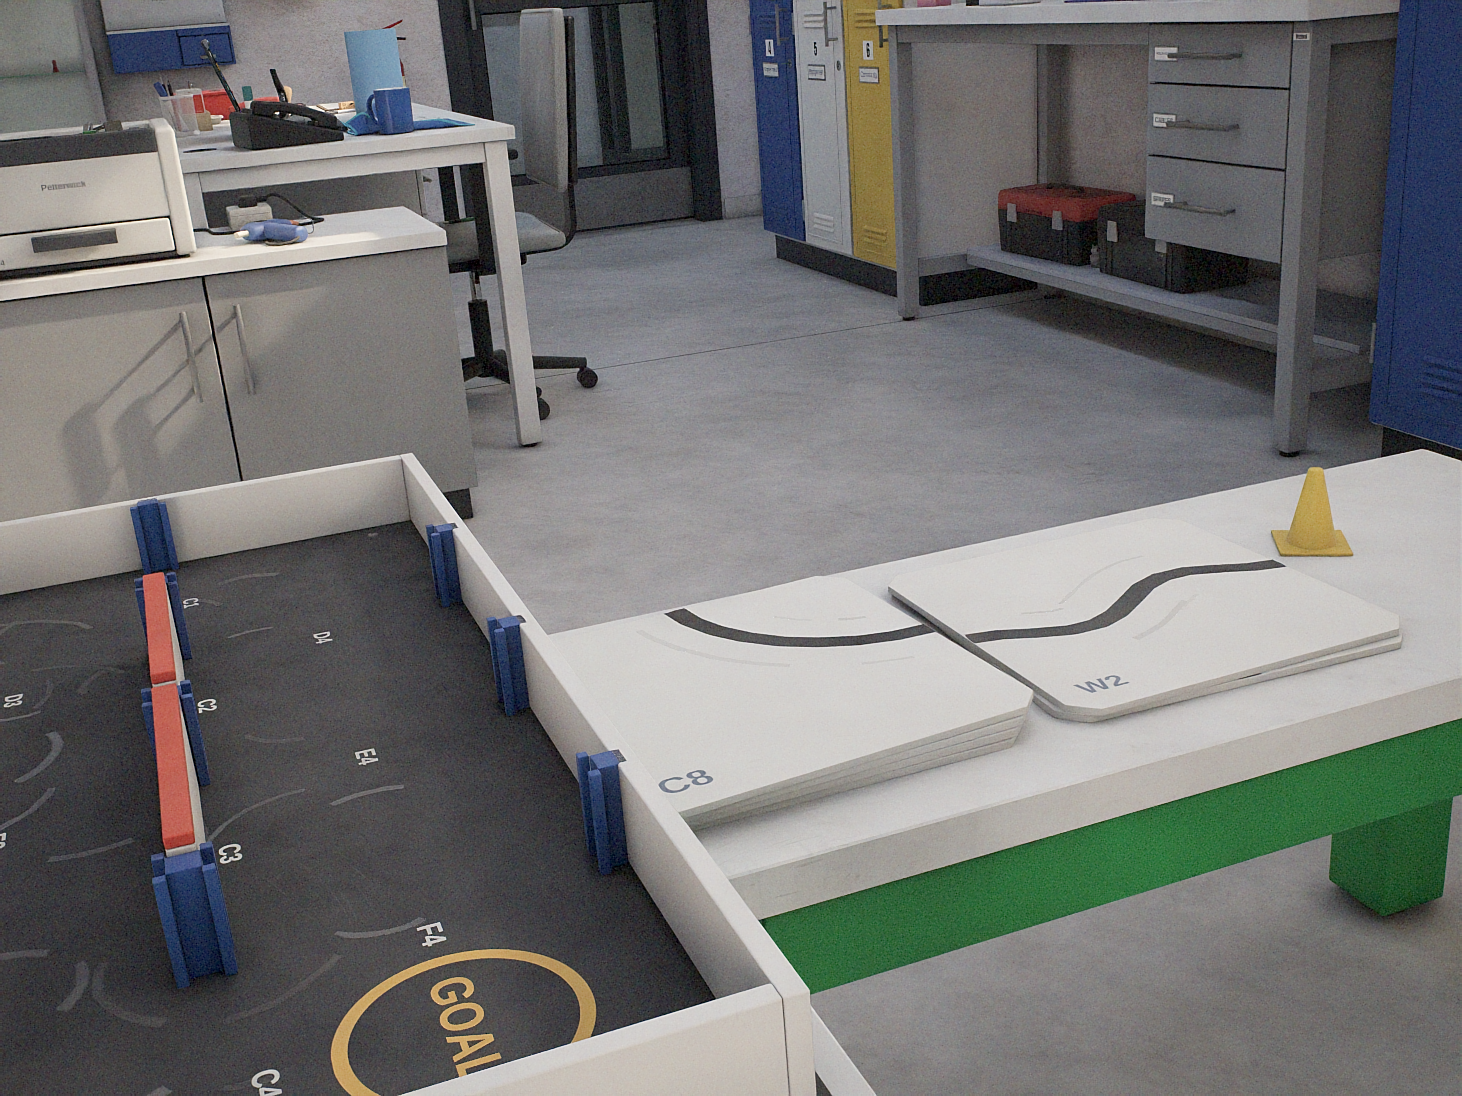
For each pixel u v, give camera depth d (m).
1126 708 1.069
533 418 3.639
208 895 0.616
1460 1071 1.435
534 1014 0.591
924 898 0.983
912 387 3.937
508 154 3.637
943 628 1.221
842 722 1.042
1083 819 1.005
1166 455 3.255
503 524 3.138
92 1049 0.590
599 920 0.648
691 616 1.236
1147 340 4.235
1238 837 1.071
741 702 1.082
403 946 0.640
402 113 3.400
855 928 0.970
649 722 1.063
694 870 0.587
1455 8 2.688
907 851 0.959
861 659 1.136
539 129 3.892
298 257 2.840
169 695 0.755
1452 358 2.843
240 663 0.935
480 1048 0.574
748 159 6.979
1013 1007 1.569
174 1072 0.574
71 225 2.730
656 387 4.130
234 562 1.111
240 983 0.624
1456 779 1.136
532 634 0.816
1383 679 1.098
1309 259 3.040
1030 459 3.296
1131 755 1.020
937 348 4.323
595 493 3.289
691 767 0.997
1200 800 1.047
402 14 6.255
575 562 2.896
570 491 3.315
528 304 5.390
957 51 4.660
